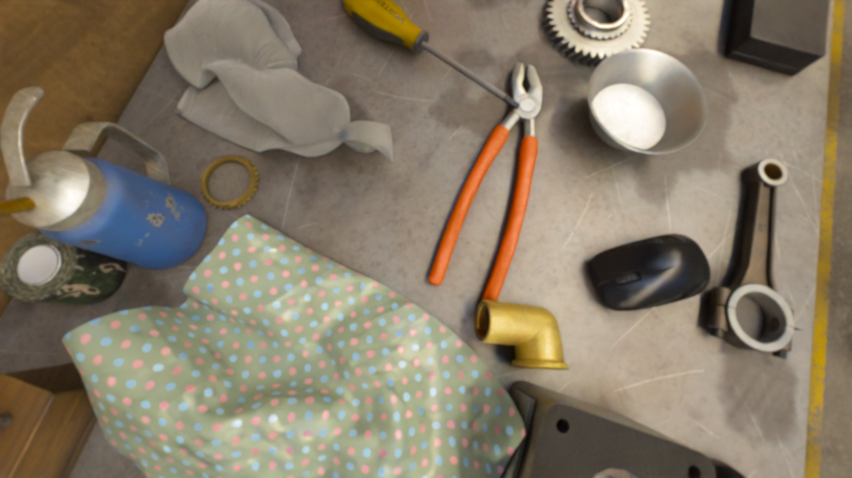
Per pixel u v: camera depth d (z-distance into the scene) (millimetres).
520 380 301
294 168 344
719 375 303
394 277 320
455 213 321
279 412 257
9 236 302
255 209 334
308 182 341
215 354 286
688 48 381
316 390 284
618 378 302
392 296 311
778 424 295
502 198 339
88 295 292
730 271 324
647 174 346
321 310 301
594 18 389
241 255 289
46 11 278
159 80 366
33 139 297
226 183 340
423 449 273
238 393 272
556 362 264
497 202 338
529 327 275
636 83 355
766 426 294
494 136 337
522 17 389
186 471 257
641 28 369
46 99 297
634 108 351
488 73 371
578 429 219
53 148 313
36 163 213
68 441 268
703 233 333
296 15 386
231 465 252
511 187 342
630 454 216
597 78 334
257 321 289
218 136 351
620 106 351
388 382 275
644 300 293
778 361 306
